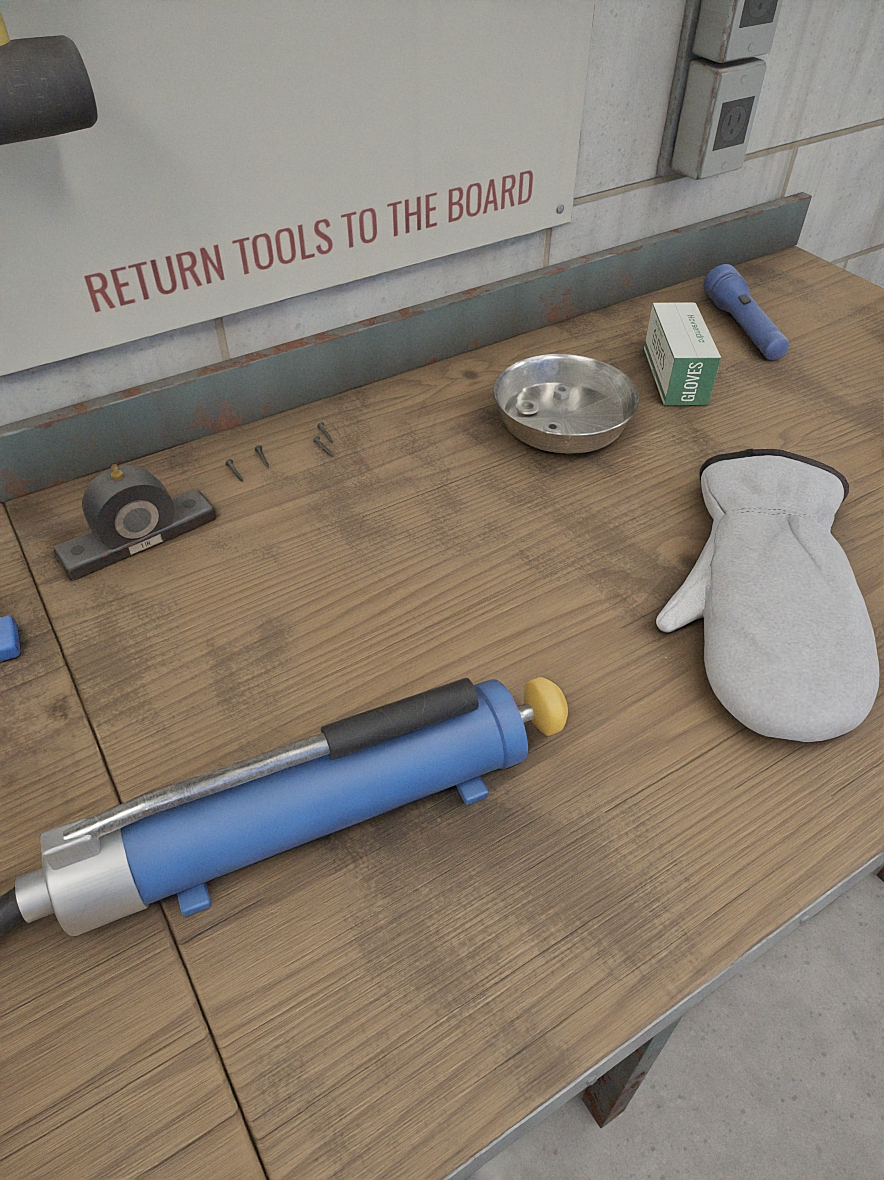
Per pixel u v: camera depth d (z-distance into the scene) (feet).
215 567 2.465
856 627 2.121
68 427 2.622
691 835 1.880
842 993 4.390
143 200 2.355
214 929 1.730
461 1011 1.622
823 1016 4.311
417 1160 1.455
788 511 2.448
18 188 2.177
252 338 2.852
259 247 2.618
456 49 2.564
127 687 2.159
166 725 2.079
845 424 2.981
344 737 1.708
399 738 1.818
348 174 2.626
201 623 2.313
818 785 1.970
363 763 1.780
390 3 2.382
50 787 1.957
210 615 2.333
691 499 2.690
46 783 1.964
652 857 1.844
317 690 2.155
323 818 1.751
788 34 3.274
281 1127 1.488
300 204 2.603
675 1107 4.026
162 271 2.505
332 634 2.287
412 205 2.811
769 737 2.062
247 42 2.250
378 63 2.466
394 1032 1.596
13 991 1.644
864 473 2.787
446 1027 1.602
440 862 1.833
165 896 1.698
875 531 2.588
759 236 3.809
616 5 2.809
